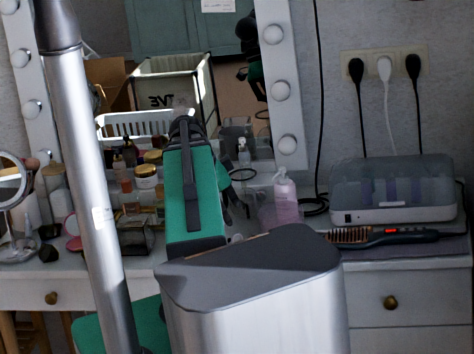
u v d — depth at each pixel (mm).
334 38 2336
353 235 2097
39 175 2618
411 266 2011
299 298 1215
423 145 2378
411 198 2172
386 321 2087
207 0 2329
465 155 2360
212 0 2326
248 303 1191
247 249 1316
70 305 2279
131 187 2392
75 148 1267
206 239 1424
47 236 2392
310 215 2281
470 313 2030
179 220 1499
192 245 1427
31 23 2458
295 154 2412
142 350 1406
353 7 2296
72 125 1256
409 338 2089
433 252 2007
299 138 2394
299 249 1290
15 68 2517
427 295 2040
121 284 1345
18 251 2320
